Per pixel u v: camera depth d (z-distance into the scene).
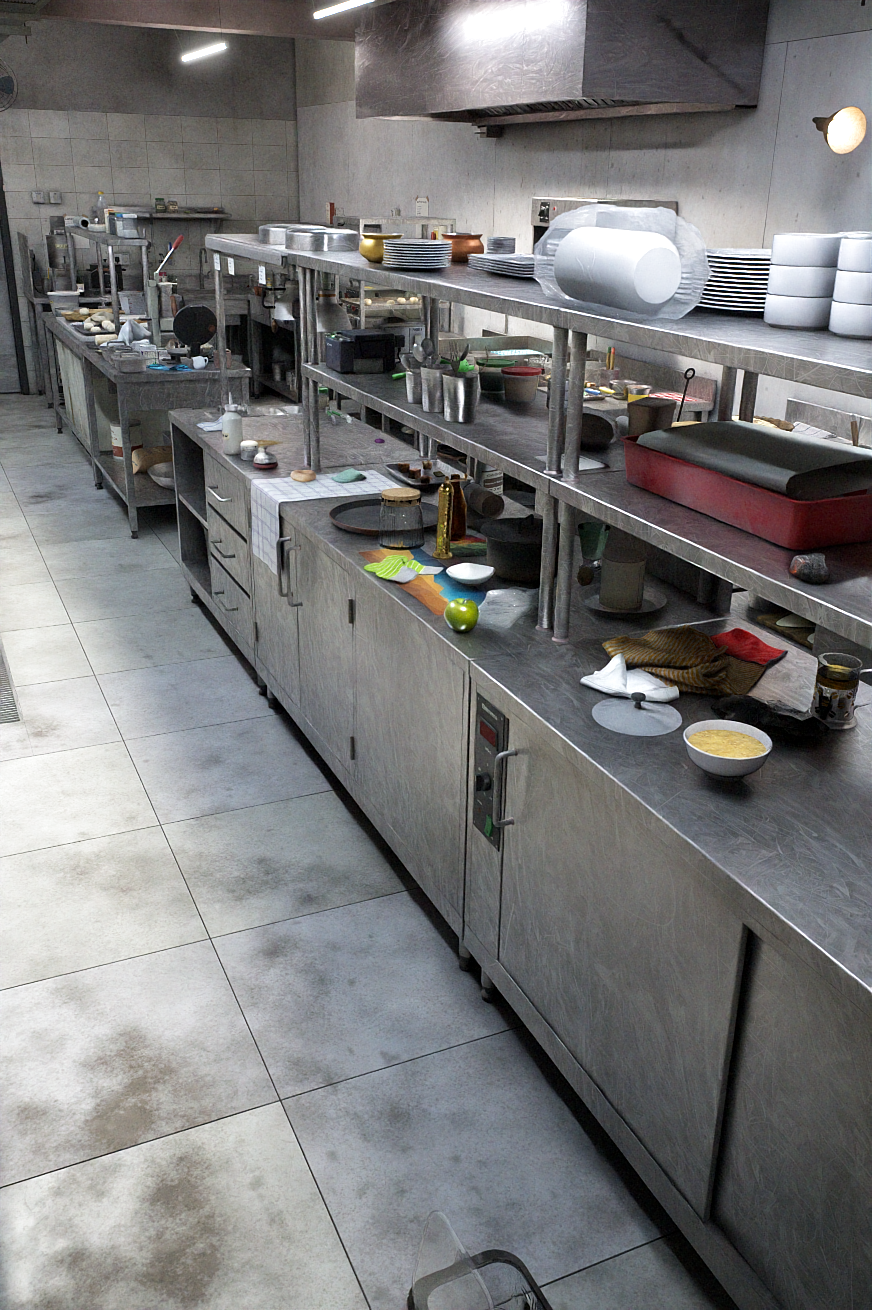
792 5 4.594
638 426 2.601
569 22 4.518
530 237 6.682
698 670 2.301
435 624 2.631
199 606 5.156
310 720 3.631
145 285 6.793
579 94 4.524
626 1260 2.081
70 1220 2.141
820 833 1.816
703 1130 1.883
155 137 9.586
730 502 2.099
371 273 3.180
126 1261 2.063
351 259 3.507
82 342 6.793
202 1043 2.573
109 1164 2.260
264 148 9.967
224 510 4.269
